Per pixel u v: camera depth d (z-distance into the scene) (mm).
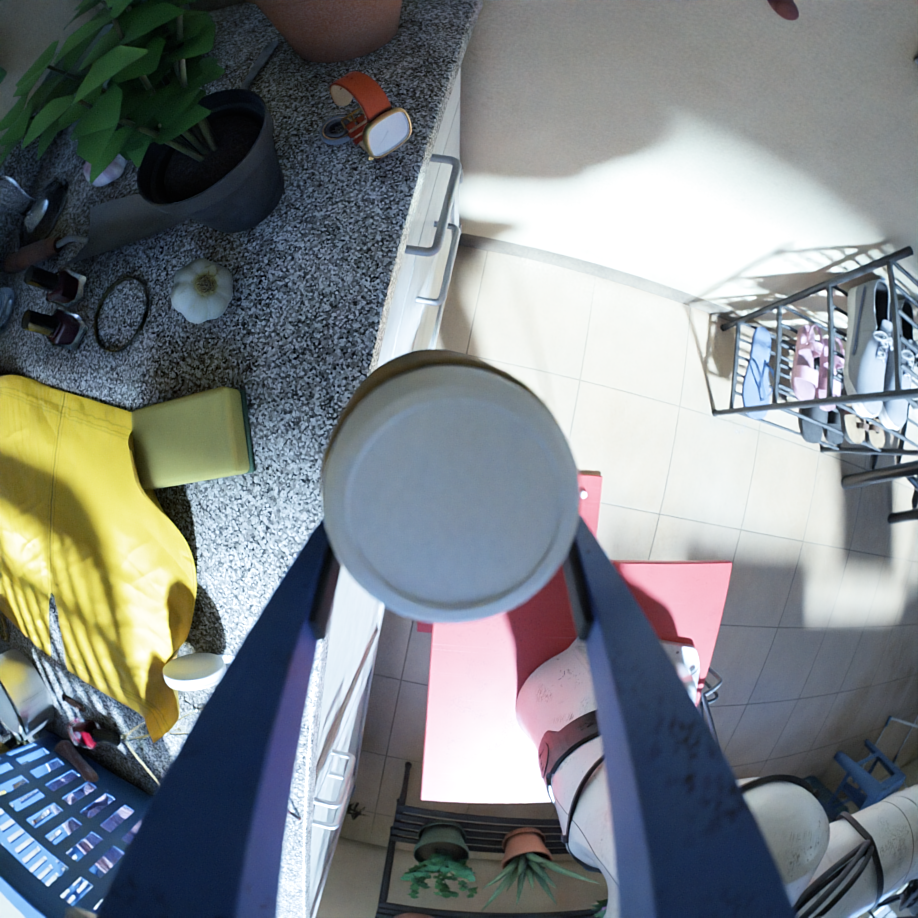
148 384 311
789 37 200
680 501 1167
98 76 81
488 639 458
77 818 220
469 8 292
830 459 1154
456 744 464
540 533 76
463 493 74
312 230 305
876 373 585
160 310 309
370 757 1210
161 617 316
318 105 300
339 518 72
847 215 457
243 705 60
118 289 308
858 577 1168
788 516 1164
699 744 51
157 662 317
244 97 221
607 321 1151
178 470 279
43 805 201
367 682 1055
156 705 315
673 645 448
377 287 306
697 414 1157
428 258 623
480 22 365
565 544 76
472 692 461
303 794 324
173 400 278
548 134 597
